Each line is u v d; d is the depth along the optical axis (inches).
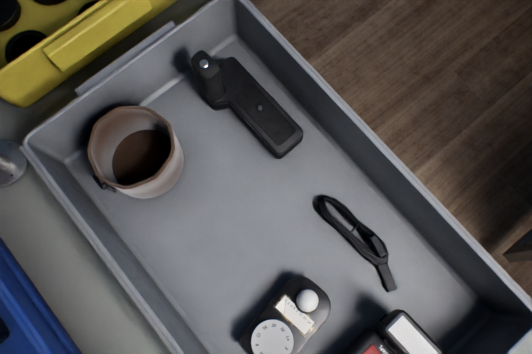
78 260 21.83
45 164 19.70
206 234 21.89
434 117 53.69
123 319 21.20
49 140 20.69
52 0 24.61
